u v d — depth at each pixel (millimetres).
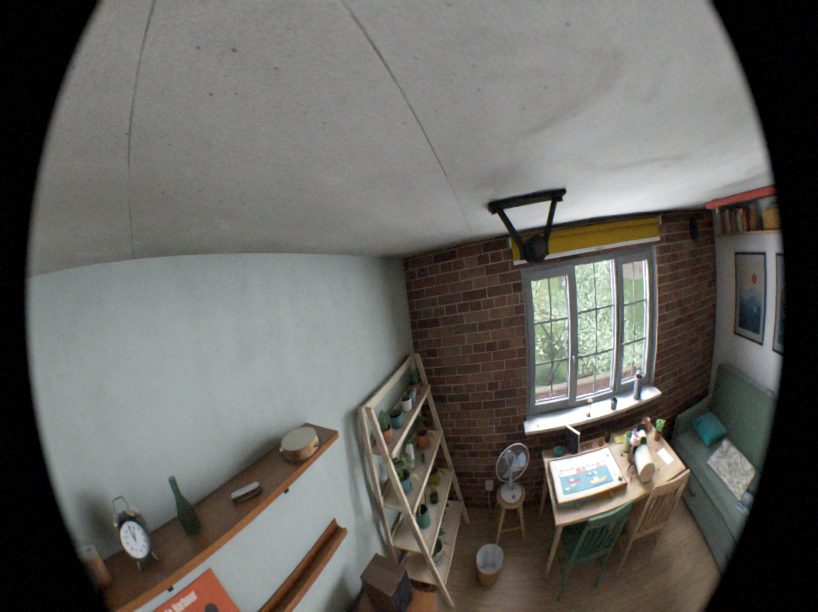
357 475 1097
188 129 136
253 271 679
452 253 1909
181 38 53
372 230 867
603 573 663
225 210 343
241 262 630
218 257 541
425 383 1886
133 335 245
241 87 140
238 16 76
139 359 256
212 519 300
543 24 121
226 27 77
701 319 740
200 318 468
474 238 1632
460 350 1958
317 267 1019
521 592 969
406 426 1342
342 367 1122
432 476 1687
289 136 247
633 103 165
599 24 88
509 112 277
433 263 1990
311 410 877
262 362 681
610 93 174
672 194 511
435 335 2037
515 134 338
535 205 860
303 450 603
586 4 77
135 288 259
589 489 930
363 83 204
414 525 1091
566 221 1356
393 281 1845
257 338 673
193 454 366
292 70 155
